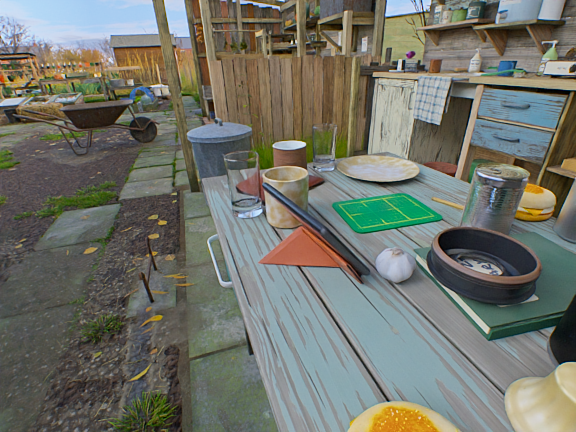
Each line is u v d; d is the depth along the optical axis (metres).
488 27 1.840
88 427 0.886
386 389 0.264
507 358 0.285
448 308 0.347
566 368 0.215
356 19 3.207
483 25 1.868
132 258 1.689
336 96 3.430
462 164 1.889
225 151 2.002
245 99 3.125
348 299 0.366
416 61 2.473
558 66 1.372
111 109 3.746
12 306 1.360
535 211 0.504
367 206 0.590
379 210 0.573
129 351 1.131
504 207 0.438
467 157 1.861
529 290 0.318
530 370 0.273
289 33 5.946
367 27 3.521
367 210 0.574
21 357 1.109
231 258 0.452
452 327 0.322
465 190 0.654
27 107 6.631
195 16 5.500
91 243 1.849
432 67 2.080
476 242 0.399
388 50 3.290
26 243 1.871
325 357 0.295
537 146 1.441
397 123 2.418
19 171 3.302
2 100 7.923
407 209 0.573
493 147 1.665
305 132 3.315
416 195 0.638
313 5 4.730
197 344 1.151
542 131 1.406
